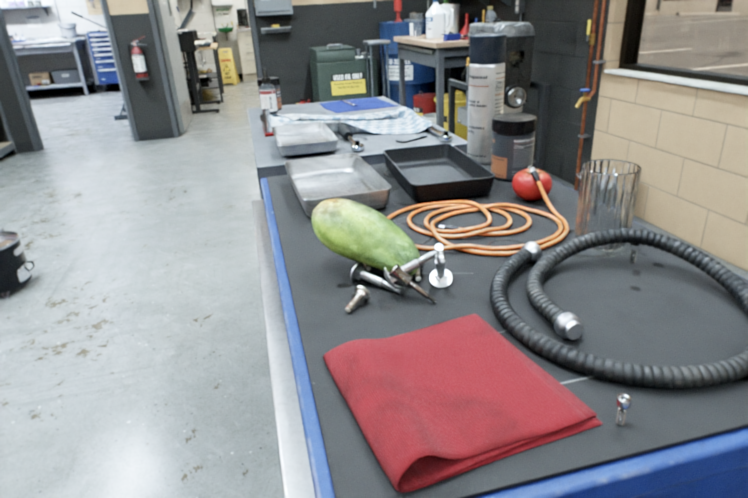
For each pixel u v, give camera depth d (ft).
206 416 5.568
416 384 1.415
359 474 1.184
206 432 5.355
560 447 1.226
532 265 2.065
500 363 1.478
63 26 29.586
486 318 1.738
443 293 1.901
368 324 1.740
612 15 9.795
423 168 3.318
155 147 17.247
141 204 12.027
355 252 1.957
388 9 18.558
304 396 1.452
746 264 7.803
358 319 1.771
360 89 17.444
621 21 9.834
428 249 2.218
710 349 1.530
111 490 4.753
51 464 5.068
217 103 24.838
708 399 1.345
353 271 1.966
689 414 1.301
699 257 1.856
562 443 1.237
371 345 1.540
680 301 1.774
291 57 18.399
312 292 1.956
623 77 9.748
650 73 9.352
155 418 5.579
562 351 1.469
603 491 1.162
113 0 16.499
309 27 18.165
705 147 8.211
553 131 12.240
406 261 1.923
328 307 1.852
